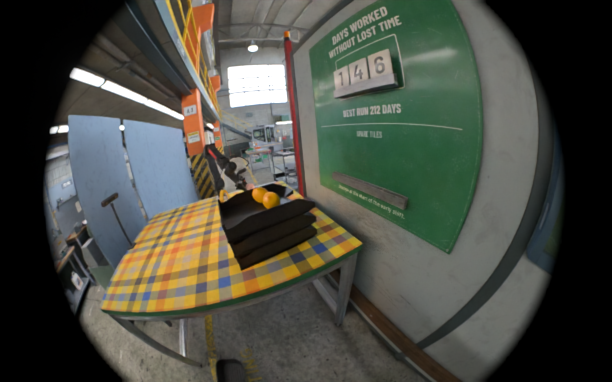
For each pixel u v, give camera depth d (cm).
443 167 30.4
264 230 48.5
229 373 47.5
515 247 10.4
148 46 49.1
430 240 37.5
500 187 16.0
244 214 56.6
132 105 150.9
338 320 82.5
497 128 13.6
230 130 1126.0
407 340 43.8
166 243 58.8
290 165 372.3
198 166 301.3
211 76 632.9
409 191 42.9
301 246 57.6
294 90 98.6
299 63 81.9
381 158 50.6
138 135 97.9
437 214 34.5
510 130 10.2
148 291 29.9
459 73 16.5
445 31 12.2
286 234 54.1
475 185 22.4
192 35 172.5
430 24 14.3
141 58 63.2
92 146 30.3
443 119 26.4
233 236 43.0
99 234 34.4
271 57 1036.7
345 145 66.8
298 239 58.4
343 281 66.4
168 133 185.2
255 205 63.3
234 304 38.2
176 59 112.3
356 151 61.5
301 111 99.0
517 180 10.8
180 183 223.4
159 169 150.2
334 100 63.8
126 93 93.1
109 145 51.3
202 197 325.5
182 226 75.0
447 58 17.1
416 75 27.8
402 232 50.1
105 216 44.6
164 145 169.9
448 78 20.0
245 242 45.7
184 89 200.6
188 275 42.2
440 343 26.8
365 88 42.2
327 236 61.8
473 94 15.9
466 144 22.5
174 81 153.2
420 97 30.0
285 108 1268.9
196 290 36.7
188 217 85.7
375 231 64.1
